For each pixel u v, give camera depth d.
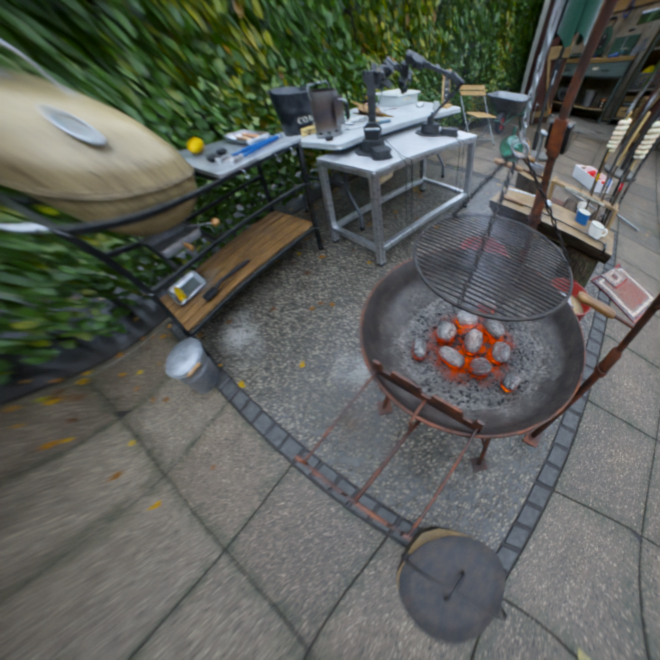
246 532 0.945
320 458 1.160
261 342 1.477
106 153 0.782
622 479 1.087
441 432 1.242
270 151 1.134
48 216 1.117
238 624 0.789
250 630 0.782
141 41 1.143
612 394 1.339
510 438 1.227
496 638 0.780
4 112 0.716
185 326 1.266
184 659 0.763
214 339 1.483
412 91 1.986
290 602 0.821
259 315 1.582
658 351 1.501
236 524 0.958
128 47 1.443
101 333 1.365
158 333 1.502
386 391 0.773
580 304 1.455
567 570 0.891
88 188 0.778
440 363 0.984
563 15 2.207
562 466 1.152
